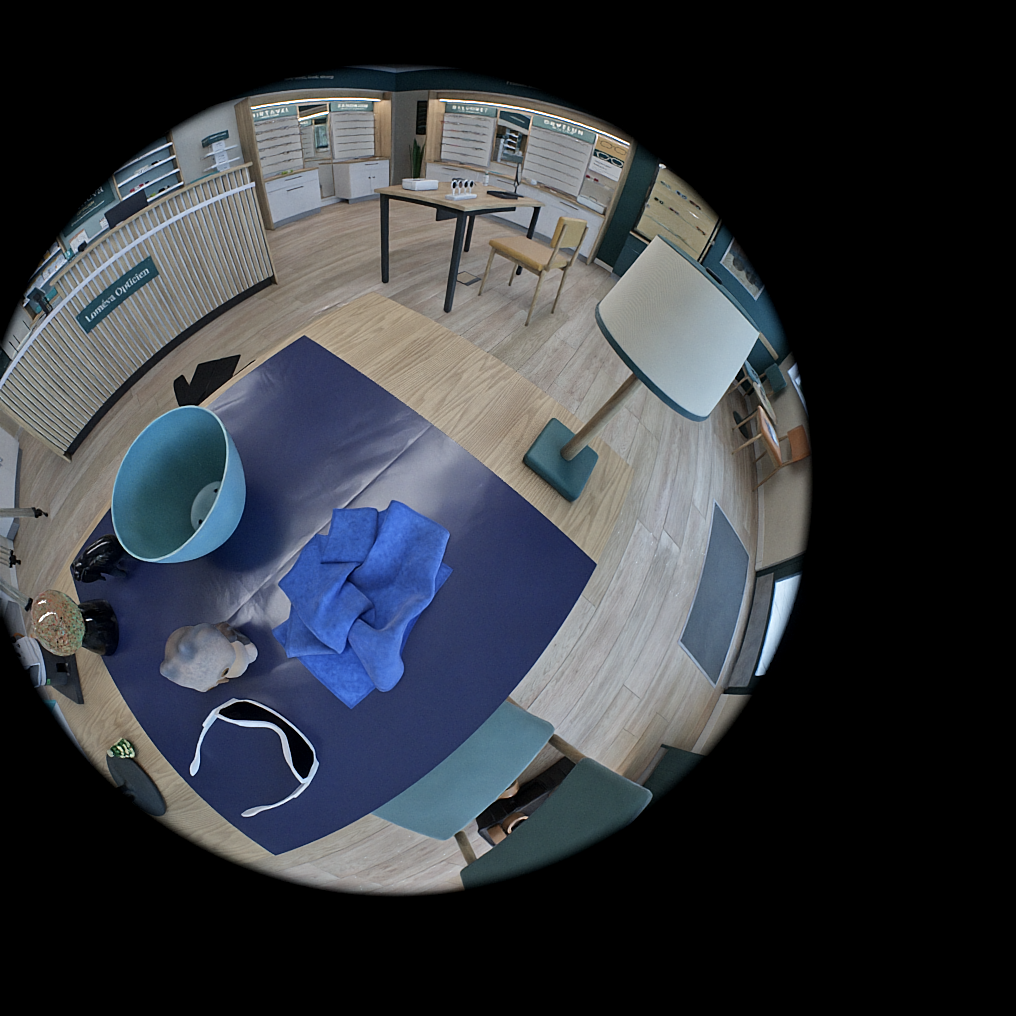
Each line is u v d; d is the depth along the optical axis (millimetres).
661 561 1032
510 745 427
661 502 1162
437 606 313
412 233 2329
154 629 278
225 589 312
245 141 1333
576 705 797
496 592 319
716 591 919
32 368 628
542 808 244
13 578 732
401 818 342
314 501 362
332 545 324
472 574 328
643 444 1310
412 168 2879
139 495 277
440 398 432
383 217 1322
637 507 1151
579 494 348
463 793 374
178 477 332
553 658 896
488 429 411
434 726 253
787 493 766
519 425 416
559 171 1681
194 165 1273
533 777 662
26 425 735
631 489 1191
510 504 364
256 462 384
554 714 791
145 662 255
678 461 1275
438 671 282
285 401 427
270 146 1570
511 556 337
